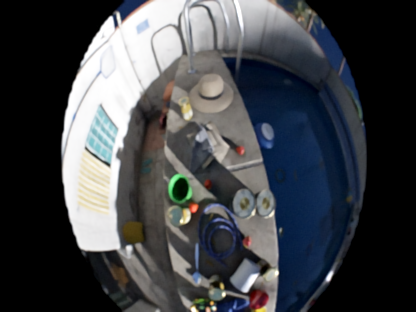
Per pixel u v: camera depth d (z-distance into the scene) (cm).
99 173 45.7
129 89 102.5
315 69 87.0
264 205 27.8
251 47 97.7
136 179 125.0
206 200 40.2
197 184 42.5
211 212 38.6
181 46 87.5
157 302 52.0
